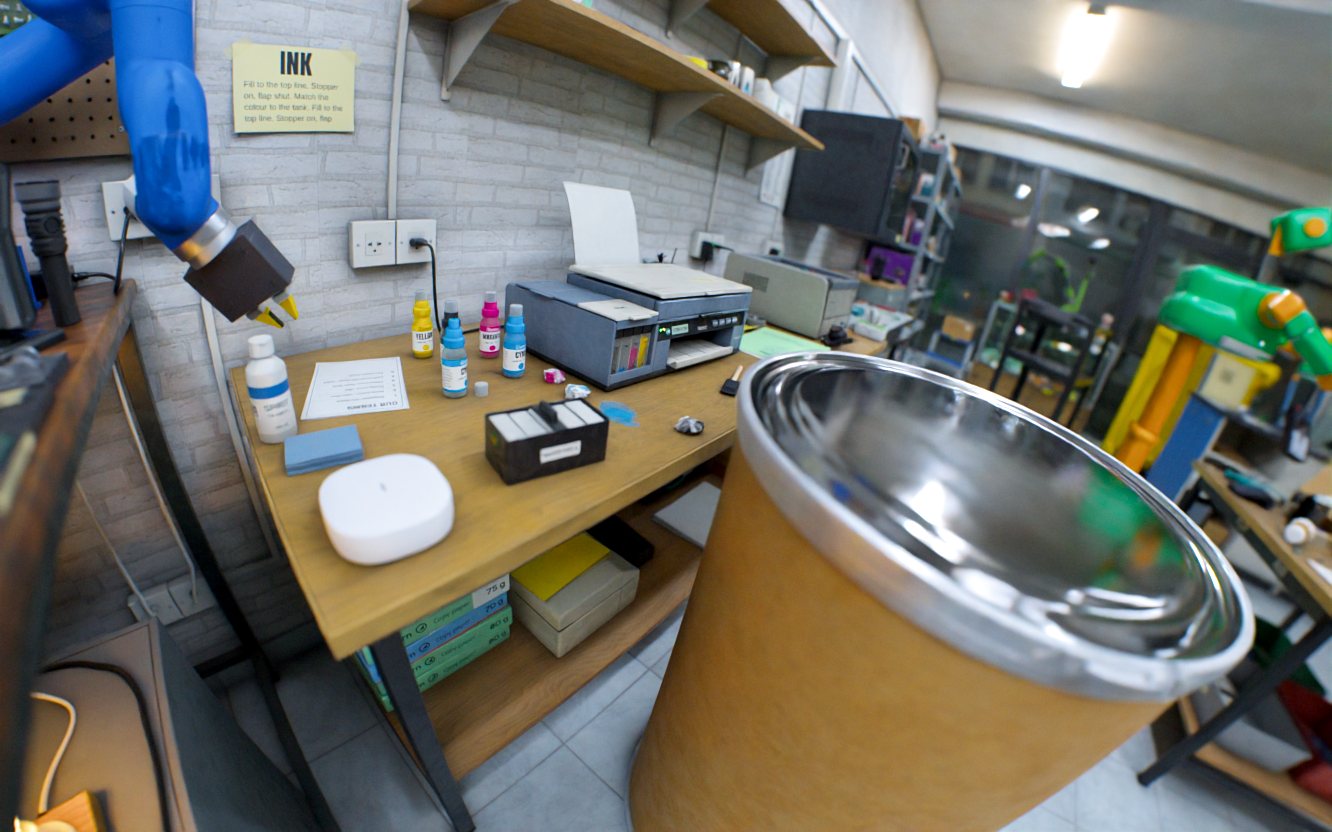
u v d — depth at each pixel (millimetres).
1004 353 2742
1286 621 872
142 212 288
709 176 1442
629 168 1169
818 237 2365
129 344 459
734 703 402
